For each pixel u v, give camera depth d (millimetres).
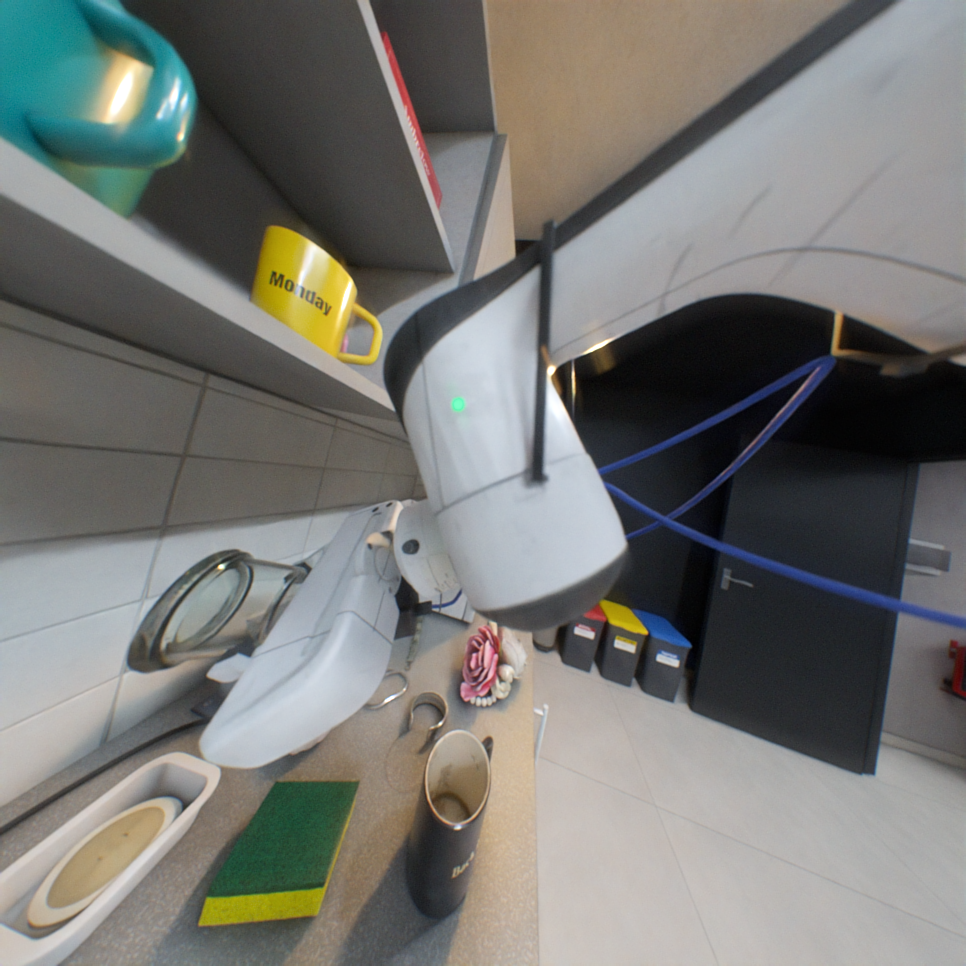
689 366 1649
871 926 785
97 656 259
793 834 987
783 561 1475
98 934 176
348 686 120
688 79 580
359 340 412
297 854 212
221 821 237
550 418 93
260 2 181
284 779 275
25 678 221
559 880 735
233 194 283
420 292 400
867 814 1131
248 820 241
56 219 84
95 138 85
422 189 280
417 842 225
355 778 290
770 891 812
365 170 274
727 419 1930
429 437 94
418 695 388
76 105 88
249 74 219
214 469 321
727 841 918
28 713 226
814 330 1167
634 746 1204
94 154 87
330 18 181
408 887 222
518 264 91
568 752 1107
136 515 265
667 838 887
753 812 1034
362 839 246
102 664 263
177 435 282
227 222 283
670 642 1518
